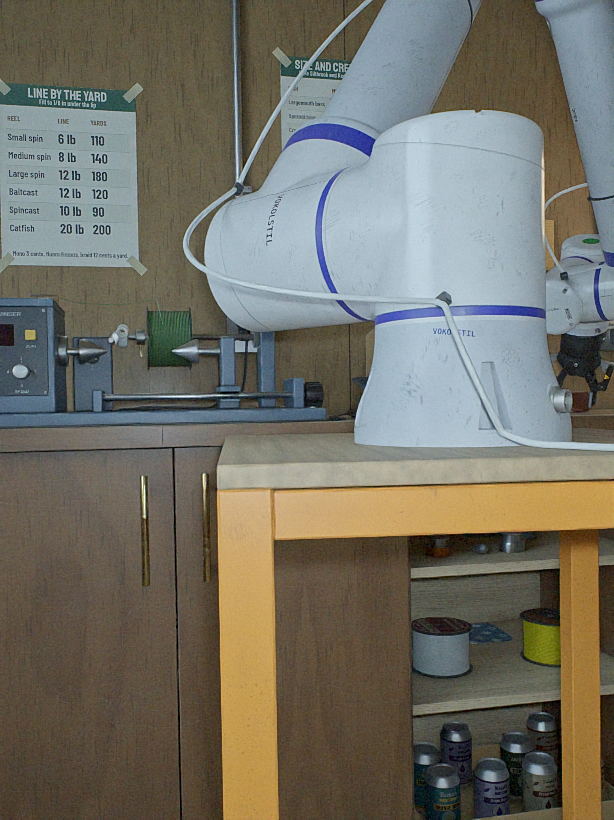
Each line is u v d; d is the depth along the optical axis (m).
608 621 1.592
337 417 1.415
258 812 0.498
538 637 1.542
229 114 1.714
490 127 0.648
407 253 0.670
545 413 0.649
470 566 1.366
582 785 0.937
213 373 1.714
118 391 1.672
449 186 0.650
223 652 0.495
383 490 0.505
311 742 1.277
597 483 0.519
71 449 1.176
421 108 0.923
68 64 1.642
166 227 1.689
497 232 0.650
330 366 1.769
